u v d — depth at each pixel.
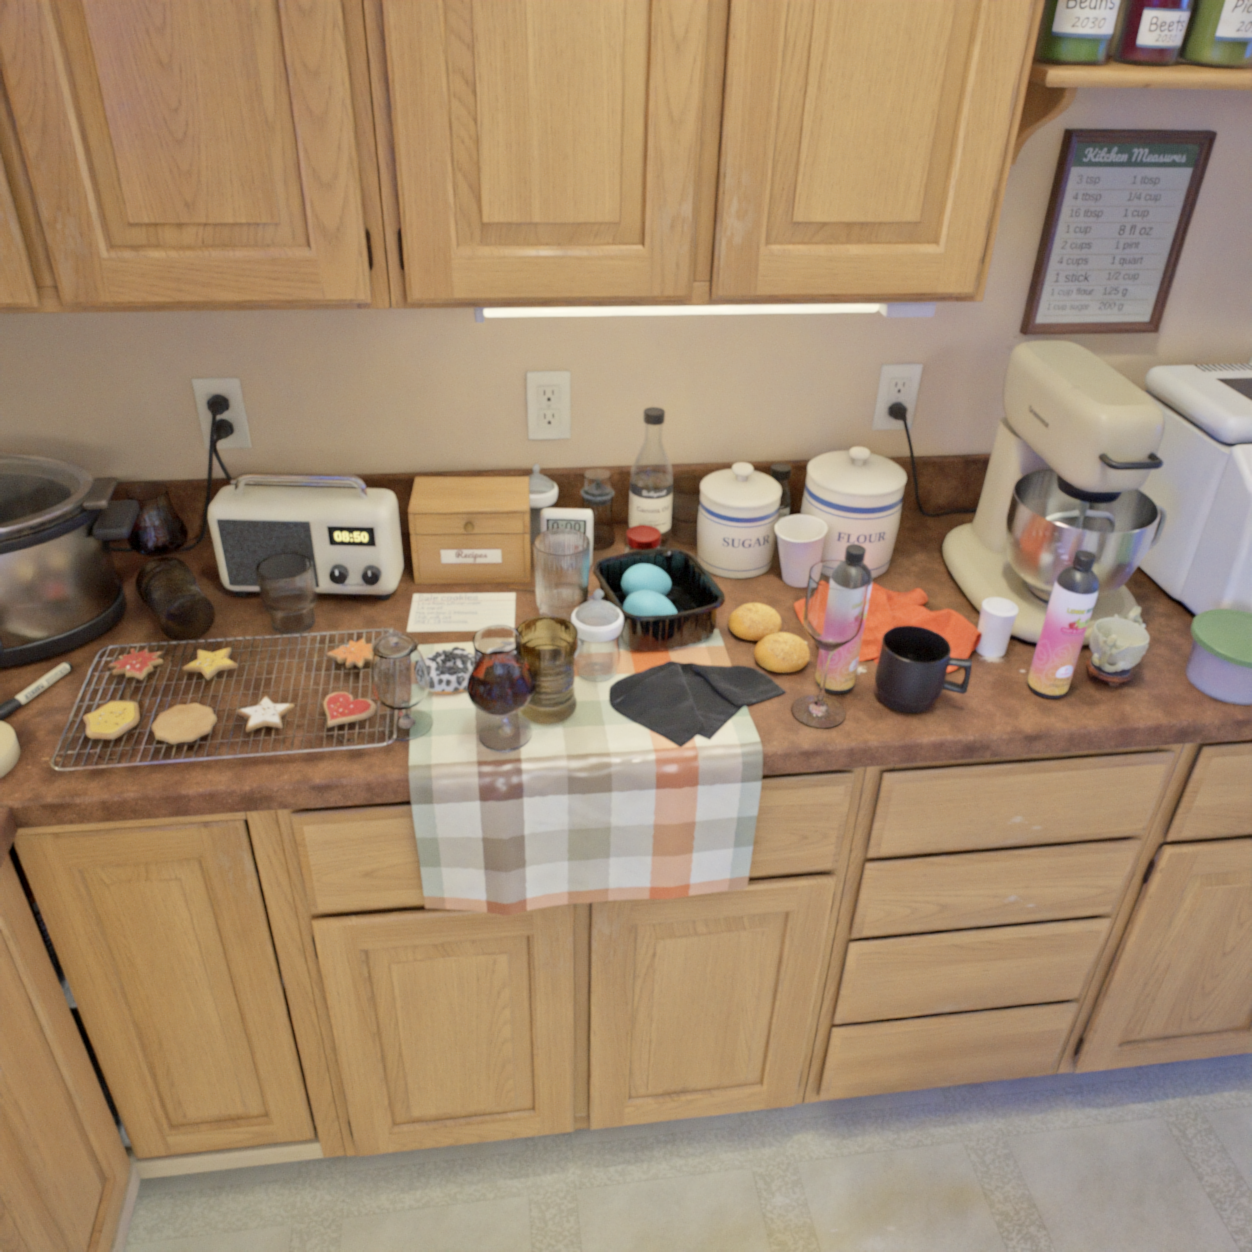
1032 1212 1.839
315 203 1.240
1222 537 1.590
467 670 1.454
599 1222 1.801
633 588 1.613
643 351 1.732
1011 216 1.698
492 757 1.352
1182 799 1.575
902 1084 1.855
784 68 1.242
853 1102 1.997
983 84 1.274
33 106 1.149
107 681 1.457
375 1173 1.857
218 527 1.558
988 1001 1.760
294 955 1.509
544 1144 1.910
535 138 1.237
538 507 1.759
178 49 1.141
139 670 1.435
